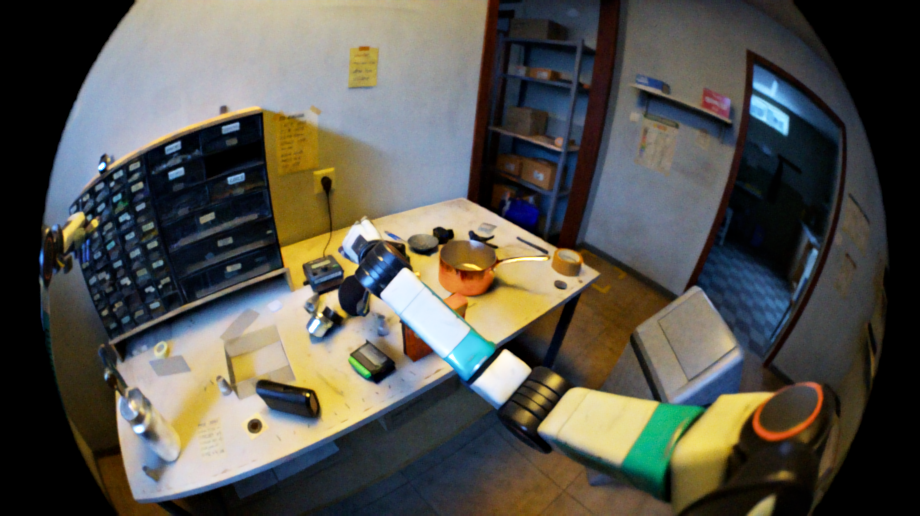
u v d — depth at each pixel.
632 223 2.375
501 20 4.765
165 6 0.235
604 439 0.250
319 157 0.995
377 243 0.541
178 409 0.451
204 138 0.532
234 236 0.752
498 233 1.250
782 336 1.449
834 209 0.854
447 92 1.192
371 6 0.788
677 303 0.916
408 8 0.872
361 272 0.479
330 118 0.947
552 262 1.076
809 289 1.191
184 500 0.646
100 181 0.282
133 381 0.438
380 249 0.482
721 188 1.686
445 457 1.203
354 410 0.579
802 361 1.267
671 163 1.945
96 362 0.486
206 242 0.661
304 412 0.517
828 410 0.058
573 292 0.975
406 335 0.674
